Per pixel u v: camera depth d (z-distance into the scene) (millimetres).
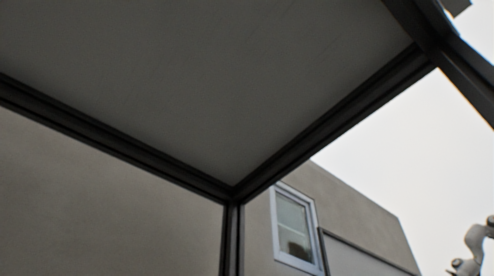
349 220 2982
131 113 658
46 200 685
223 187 825
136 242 770
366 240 2986
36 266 605
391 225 3655
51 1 486
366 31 508
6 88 574
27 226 633
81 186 756
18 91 598
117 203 795
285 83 590
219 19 500
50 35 529
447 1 455
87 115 660
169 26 511
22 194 660
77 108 651
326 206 2827
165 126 684
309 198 2720
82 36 529
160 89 608
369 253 2589
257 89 602
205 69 571
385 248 3176
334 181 3263
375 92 546
